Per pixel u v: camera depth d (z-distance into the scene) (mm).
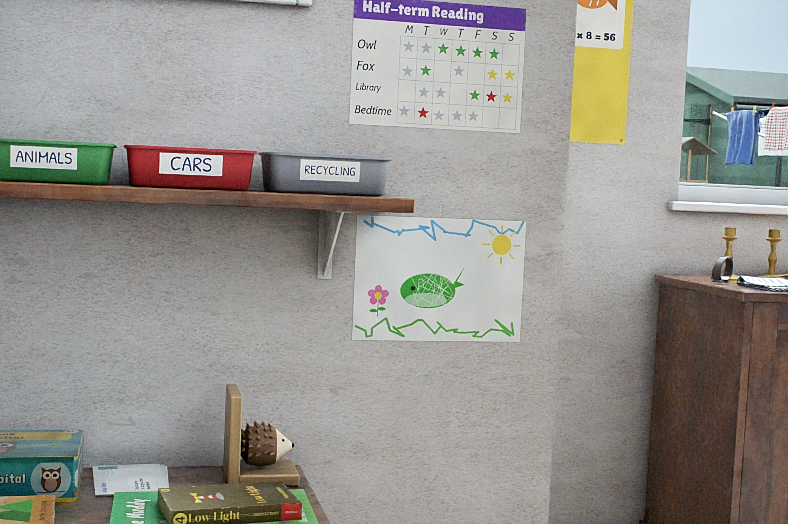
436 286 1862
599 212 3029
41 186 1519
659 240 3075
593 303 3048
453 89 1840
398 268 1845
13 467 1535
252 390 1809
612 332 3067
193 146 1755
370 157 1643
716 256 3118
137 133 1734
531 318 1905
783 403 2682
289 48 1775
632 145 3034
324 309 1824
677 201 3077
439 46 1828
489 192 1869
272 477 1675
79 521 1472
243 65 1762
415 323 1859
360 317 1837
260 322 1802
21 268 1713
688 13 3037
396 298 1848
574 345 3046
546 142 1884
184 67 1742
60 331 1734
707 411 2788
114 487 1623
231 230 1779
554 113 1883
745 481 2669
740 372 2641
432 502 1893
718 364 2742
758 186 3298
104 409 1759
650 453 3091
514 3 1851
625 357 3082
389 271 1842
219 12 1746
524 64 1864
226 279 1784
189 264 1769
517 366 1907
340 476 1854
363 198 1619
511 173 1875
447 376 1880
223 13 1748
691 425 2867
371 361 1849
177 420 1786
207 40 1746
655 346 3100
